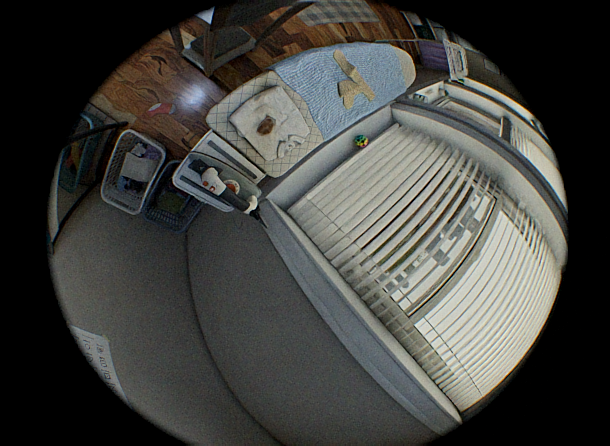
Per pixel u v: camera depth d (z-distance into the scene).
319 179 0.731
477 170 0.353
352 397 0.214
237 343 0.469
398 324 0.392
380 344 0.271
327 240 0.574
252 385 0.350
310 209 0.663
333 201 0.631
